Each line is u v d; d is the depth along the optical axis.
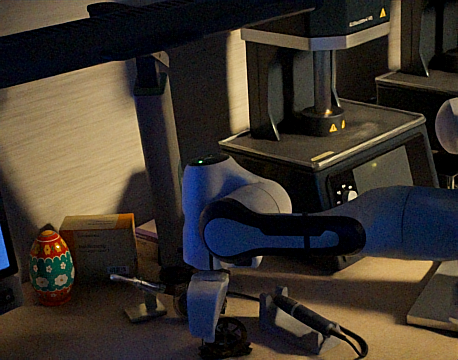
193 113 2.498
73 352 1.953
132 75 2.336
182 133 2.486
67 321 2.064
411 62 2.683
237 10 1.546
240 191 1.689
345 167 2.182
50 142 2.212
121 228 2.162
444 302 2.012
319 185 2.135
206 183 1.724
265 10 1.576
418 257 1.589
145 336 1.992
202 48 2.475
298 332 1.947
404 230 1.569
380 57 2.991
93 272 2.200
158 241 2.150
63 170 2.252
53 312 2.102
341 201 2.166
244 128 2.639
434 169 2.393
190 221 1.760
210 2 1.544
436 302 2.013
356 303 2.065
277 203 1.704
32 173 2.195
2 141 2.125
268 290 2.137
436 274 2.121
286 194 1.736
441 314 1.970
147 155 2.004
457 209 1.548
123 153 2.365
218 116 2.562
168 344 1.959
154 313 2.053
